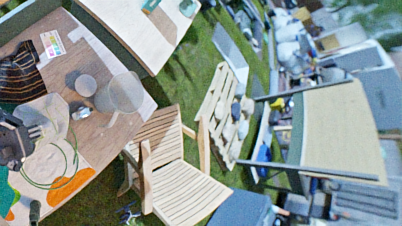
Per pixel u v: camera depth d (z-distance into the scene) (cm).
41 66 54.7
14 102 50.6
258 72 147.5
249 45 162.8
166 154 97.4
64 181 44.9
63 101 51.2
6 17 46.2
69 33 58.0
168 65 148.7
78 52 56.0
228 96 125.3
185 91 140.1
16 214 42.0
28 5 47.5
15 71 48.2
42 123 37.1
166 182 82.1
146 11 60.3
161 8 62.8
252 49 159.9
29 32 58.2
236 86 125.7
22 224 41.0
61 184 44.7
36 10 52.8
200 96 138.8
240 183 103.2
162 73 146.2
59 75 53.8
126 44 57.8
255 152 95.3
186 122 131.9
